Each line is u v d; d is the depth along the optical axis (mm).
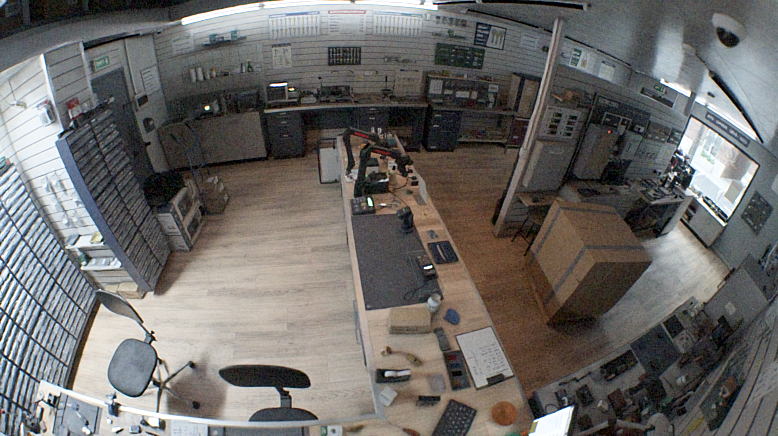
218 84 3704
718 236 3032
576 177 2721
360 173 2072
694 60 782
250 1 2385
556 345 2085
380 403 1063
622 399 933
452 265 1715
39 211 1246
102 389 1321
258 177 3901
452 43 4020
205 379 1689
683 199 2750
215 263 2601
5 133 724
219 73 3519
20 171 975
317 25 3487
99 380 1368
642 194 2650
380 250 1780
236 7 2432
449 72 4209
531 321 2292
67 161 1097
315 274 2616
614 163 2696
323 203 3481
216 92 3775
